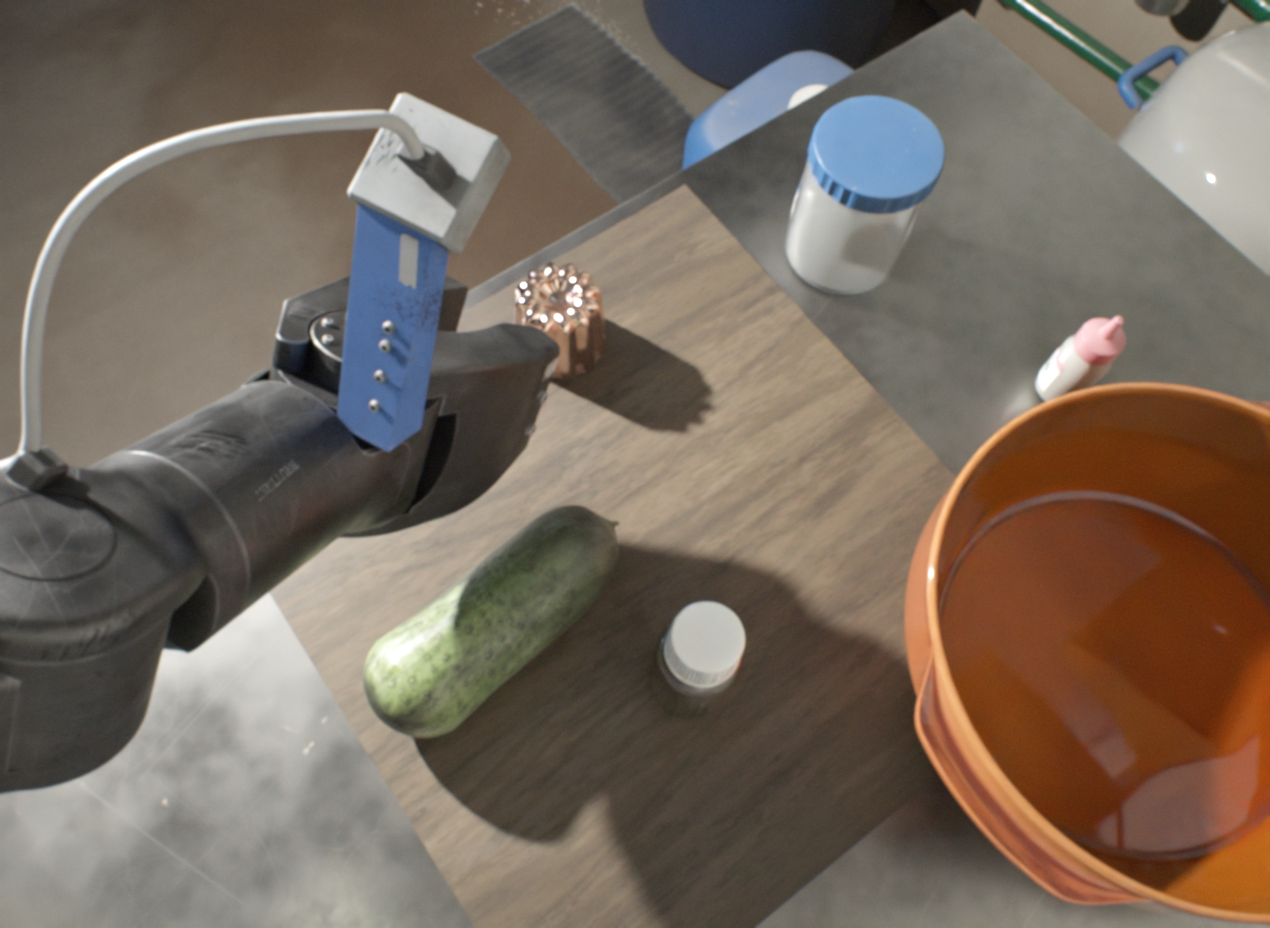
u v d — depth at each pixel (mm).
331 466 358
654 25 1828
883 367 606
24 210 1692
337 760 508
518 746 511
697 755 511
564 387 593
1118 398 513
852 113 559
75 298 1626
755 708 522
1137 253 644
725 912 483
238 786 501
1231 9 1460
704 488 570
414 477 417
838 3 1632
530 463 573
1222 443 529
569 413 587
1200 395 505
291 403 361
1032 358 611
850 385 599
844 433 586
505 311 613
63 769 288
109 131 1763
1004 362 610
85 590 264
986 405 598
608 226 642
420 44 1861
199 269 1654
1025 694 522
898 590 549
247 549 321
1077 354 556
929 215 652
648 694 523
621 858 491
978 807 429
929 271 635
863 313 621
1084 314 625
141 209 1699
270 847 491
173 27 1863
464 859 489
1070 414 520
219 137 262
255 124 263
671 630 445
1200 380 608
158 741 509
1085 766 508
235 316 1620
